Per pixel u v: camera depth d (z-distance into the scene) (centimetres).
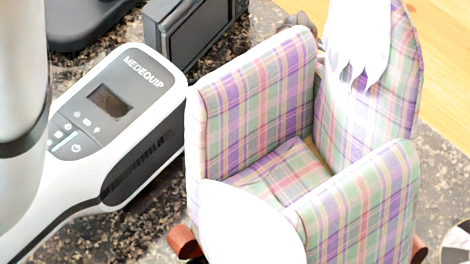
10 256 88.1
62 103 93.5
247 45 104.7
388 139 84.1
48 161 90.1
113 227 94.5
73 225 94.7
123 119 92.6
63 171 89.7
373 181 80.3
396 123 83.2
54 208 89.7
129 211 95.3
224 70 85.3
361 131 84.9
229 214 81.8
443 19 214.8
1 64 53.6
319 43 104.7
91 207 91.9
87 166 90.4
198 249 91.3
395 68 80.7
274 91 87.3
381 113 83.1
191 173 88.4
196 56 103.0
